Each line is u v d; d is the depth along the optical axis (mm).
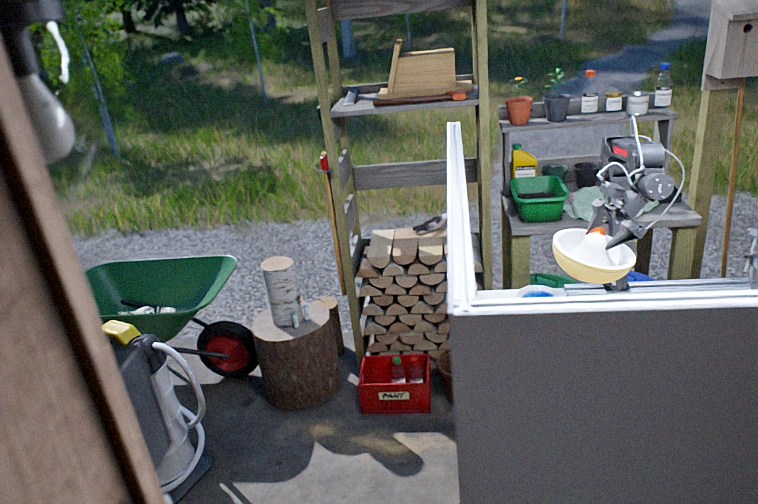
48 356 395
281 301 2582
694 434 748
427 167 2728
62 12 505
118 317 2565
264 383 2767
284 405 2715
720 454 757
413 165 2730
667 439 757
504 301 728
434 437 2466
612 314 687
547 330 706
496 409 767
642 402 736
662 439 757
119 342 2107
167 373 2261
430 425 2535
